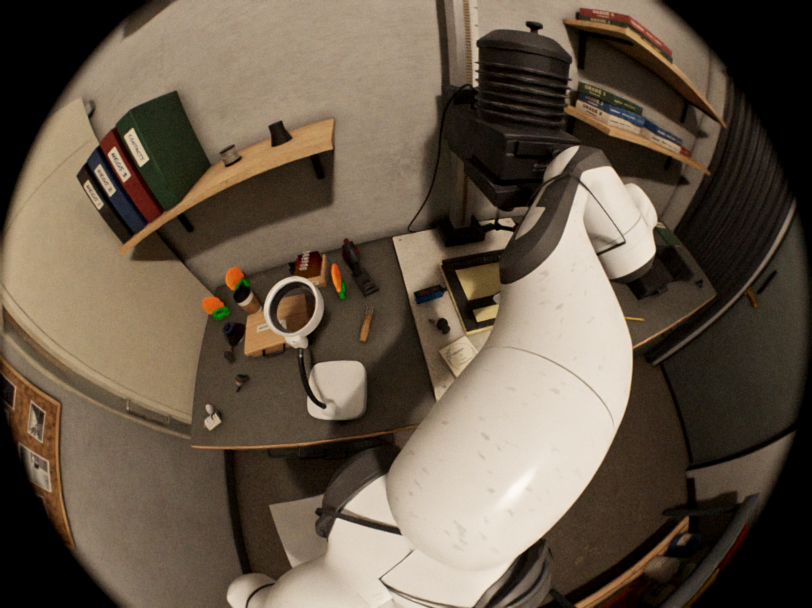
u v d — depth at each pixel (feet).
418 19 0.953
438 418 0.387
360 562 0.393
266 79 1.153
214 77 0.935
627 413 3.817
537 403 0.308
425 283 2.352
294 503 1.677
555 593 1.938
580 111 1.481
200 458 3.272
